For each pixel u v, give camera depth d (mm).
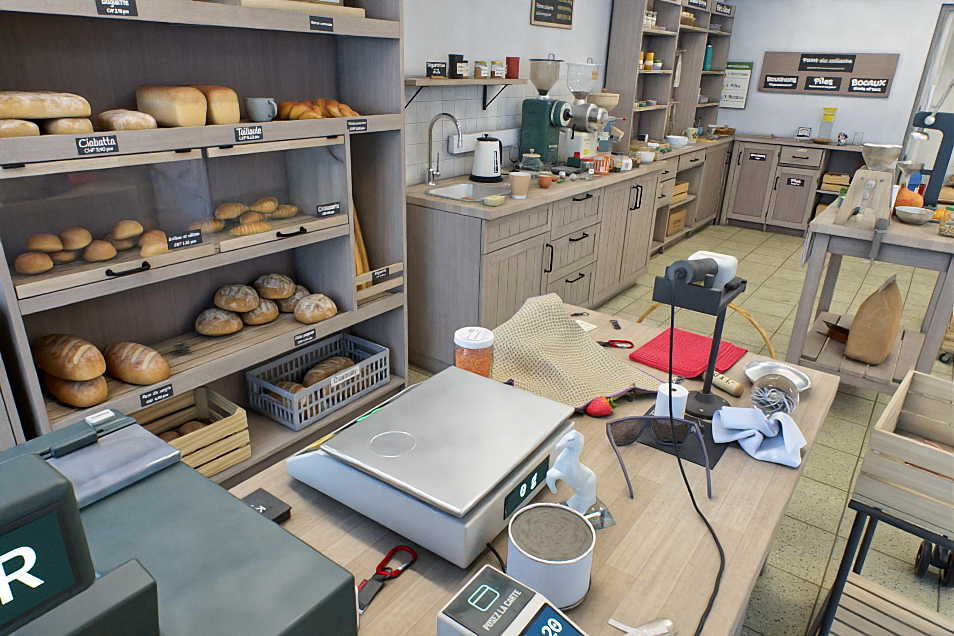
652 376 1262
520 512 765
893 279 2901
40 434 1714
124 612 367
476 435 872
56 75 1821
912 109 5696
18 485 291
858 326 2869
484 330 1169
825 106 6005
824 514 2310
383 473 786
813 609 1902
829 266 3448
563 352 1279
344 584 492
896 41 5556
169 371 2067
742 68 6297
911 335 3241
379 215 2723
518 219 2973
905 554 2134
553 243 3306
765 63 6158
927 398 1644
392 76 2458
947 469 1305
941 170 2952
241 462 2301
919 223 2716
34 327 1937
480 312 2907
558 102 3589
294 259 2677
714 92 6105
